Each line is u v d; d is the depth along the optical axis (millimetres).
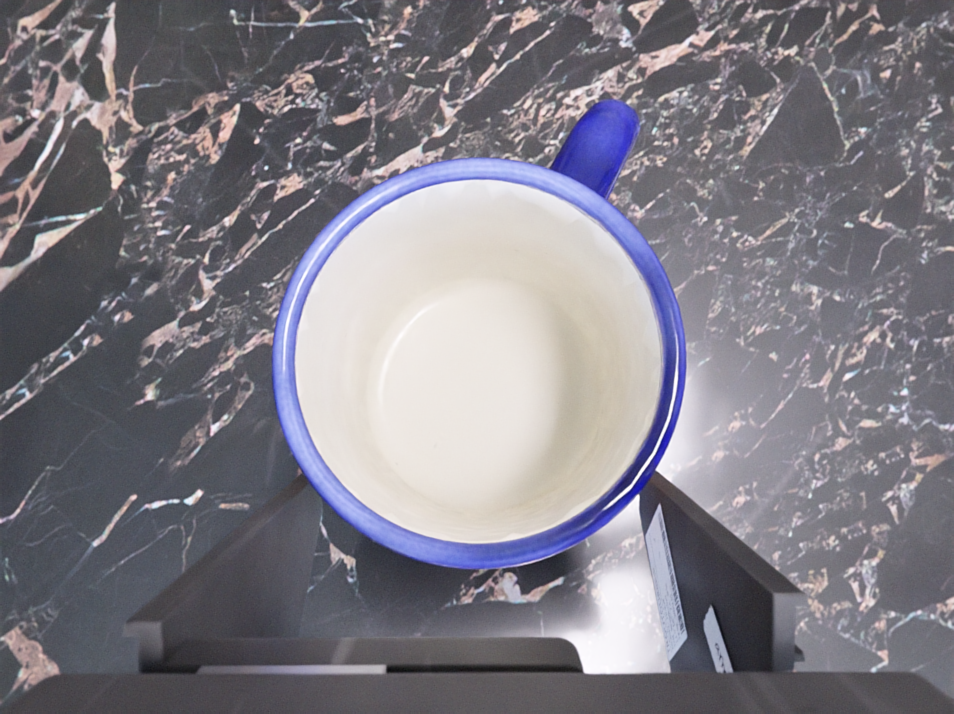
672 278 233
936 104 239
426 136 243
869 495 220
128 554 226
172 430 231
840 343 228
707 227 235
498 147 242
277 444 229
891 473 221
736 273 232
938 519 219
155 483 229
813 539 219
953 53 241
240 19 253
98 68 252
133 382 234
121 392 234
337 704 65
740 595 97
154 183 244
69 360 236
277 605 124
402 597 221
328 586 222
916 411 224
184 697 66
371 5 252
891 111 239
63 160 247
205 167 245
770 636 87
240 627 105
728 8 247
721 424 225
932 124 238
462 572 221
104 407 233
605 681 69
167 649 80
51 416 233
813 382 226
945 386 225
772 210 235
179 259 240
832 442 223
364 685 68
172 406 233
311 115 246
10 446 232
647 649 216
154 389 234
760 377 227
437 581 221
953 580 216
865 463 222
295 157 244
